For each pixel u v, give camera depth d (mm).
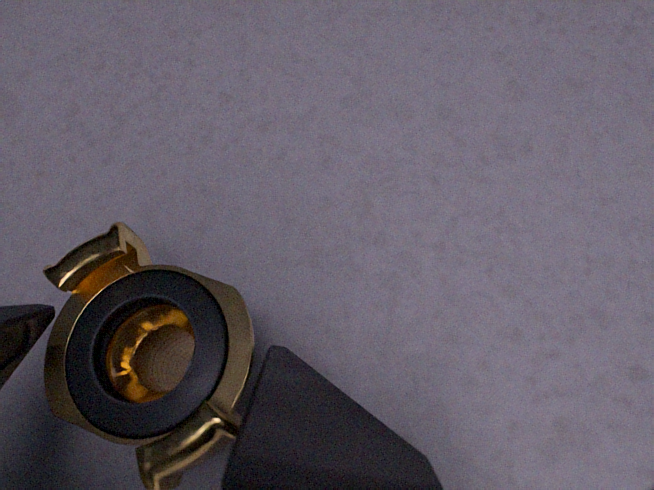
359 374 145
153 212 170
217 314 107
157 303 113
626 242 152
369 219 162
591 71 175
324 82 183
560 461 132
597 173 161
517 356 143
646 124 166
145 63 194
